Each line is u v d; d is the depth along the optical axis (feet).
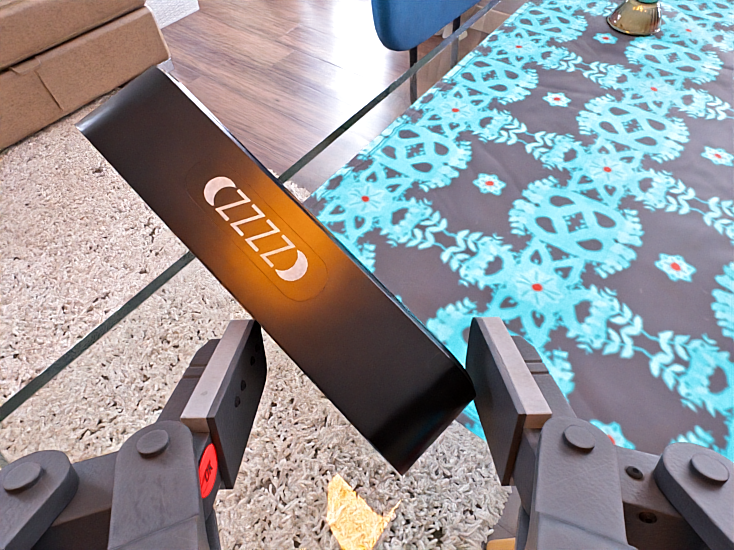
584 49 1.231
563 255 0.804
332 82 5.517
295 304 0.319
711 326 0.715
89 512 0.214
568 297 0.751
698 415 0.631
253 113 5.152
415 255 0.808
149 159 0.340
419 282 0.773
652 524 0.218
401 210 0.876
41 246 3.905
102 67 4.956
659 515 0.214
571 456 0.223
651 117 1.044
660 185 0.907
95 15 4.579
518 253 0.808
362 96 5.329
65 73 4.676
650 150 0.974
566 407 0.277
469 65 1.189
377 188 0.913
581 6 1.385
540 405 0.261
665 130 1.015
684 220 0.849
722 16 1.335
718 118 1.039
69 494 0.217
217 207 0.333
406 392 0.308
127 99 0.352
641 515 0.216
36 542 0.209
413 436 0.311
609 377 0.666
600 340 0.703
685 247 0.811
